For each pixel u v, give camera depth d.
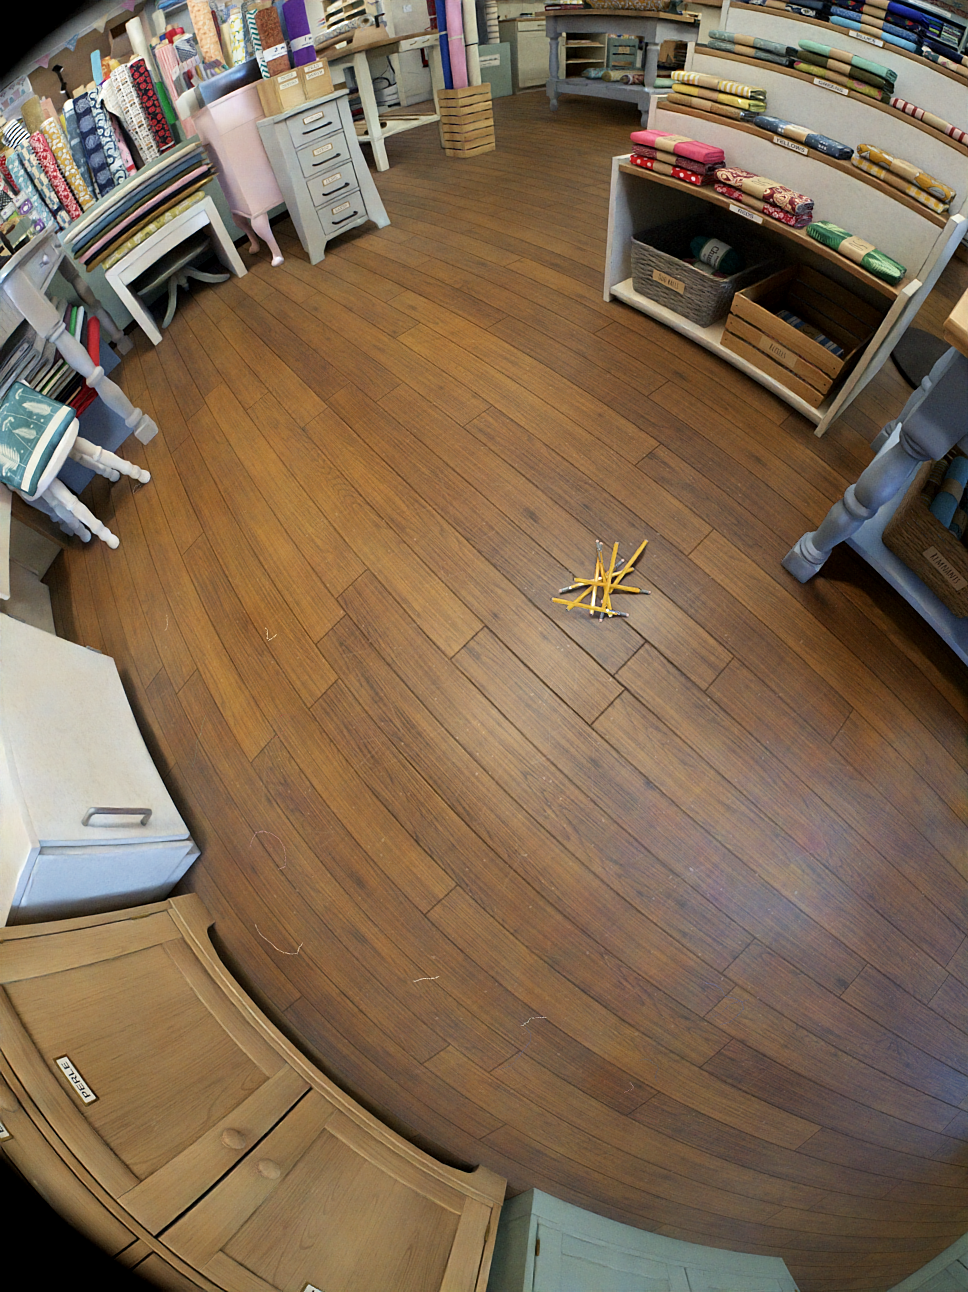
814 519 0.837
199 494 0.823
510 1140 0.451
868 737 0.707
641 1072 0.517
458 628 0.746
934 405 0.370
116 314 0.971
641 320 1.005
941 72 0.222
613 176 0.683
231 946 0.538
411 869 0.622
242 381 0.941
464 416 0.886
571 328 0.985
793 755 0.697
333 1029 0.509
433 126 1.838
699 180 0.599
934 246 0.466
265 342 0.993
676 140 0.550
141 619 0.724
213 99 0.406
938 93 0.270
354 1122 0.371
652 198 0.794
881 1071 0.486
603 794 0.673
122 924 0.350
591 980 0.577
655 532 0.812
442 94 1.142
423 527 0.802
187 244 0.971
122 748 0.515
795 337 0.768
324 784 0.655
